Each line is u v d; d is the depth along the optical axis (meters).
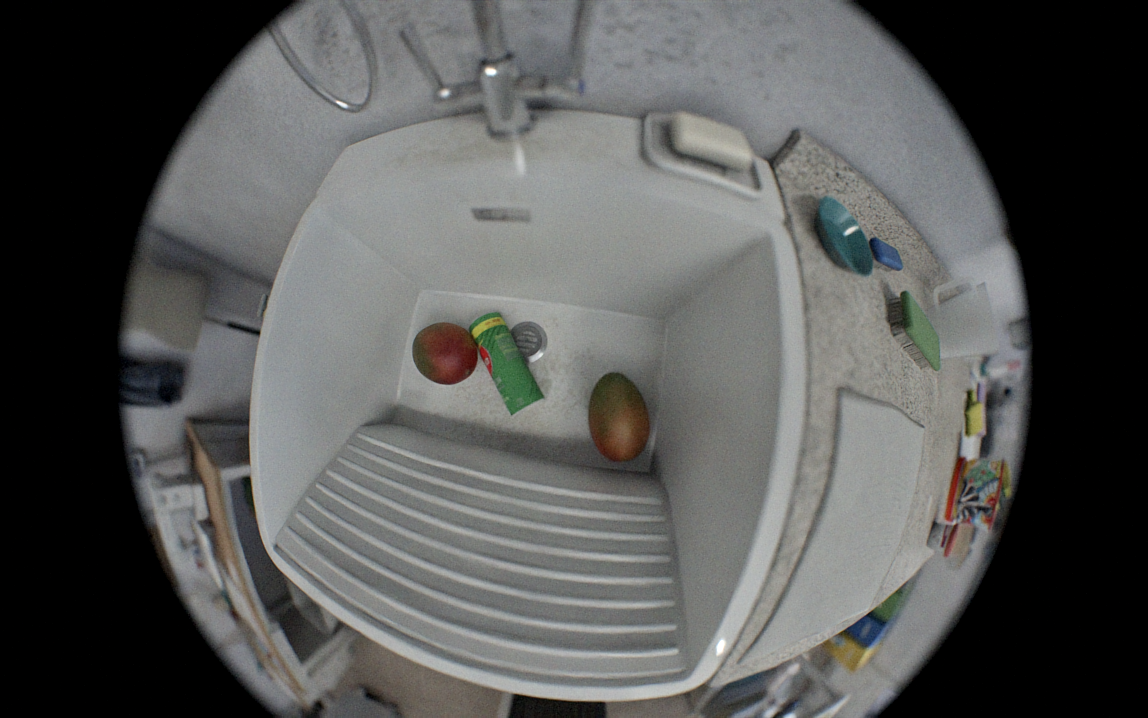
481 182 0.192
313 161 0.210
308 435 0.241
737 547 0.166
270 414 0.176
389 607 0.156
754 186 0.182
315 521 0.198
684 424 0.344
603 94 0.177
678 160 0.184
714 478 0.238
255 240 0.377
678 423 0.366
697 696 0.778
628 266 0.314
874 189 0.132
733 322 0.251
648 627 0.180
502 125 0.174
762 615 0.136
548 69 0.151
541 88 0.139
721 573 0.172
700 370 0.321
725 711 0.484
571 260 0.323
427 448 0.357
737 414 0.222
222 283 0.476
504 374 0.409
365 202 0.203
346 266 0.279
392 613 0.152
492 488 0.321
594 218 0.232
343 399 0.315
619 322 0.487
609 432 0.359
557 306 0.491
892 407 0.154
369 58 0.078
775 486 0.153
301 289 0.208
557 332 0.485
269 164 0.163
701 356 0.324
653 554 0.258
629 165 0.187
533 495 0.323
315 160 0.209
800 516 0.149
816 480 0.153
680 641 0.166
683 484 0.306
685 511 0.280
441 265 0.372
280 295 0.177
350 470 0.283
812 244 0.181
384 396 0.424
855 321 0.171
